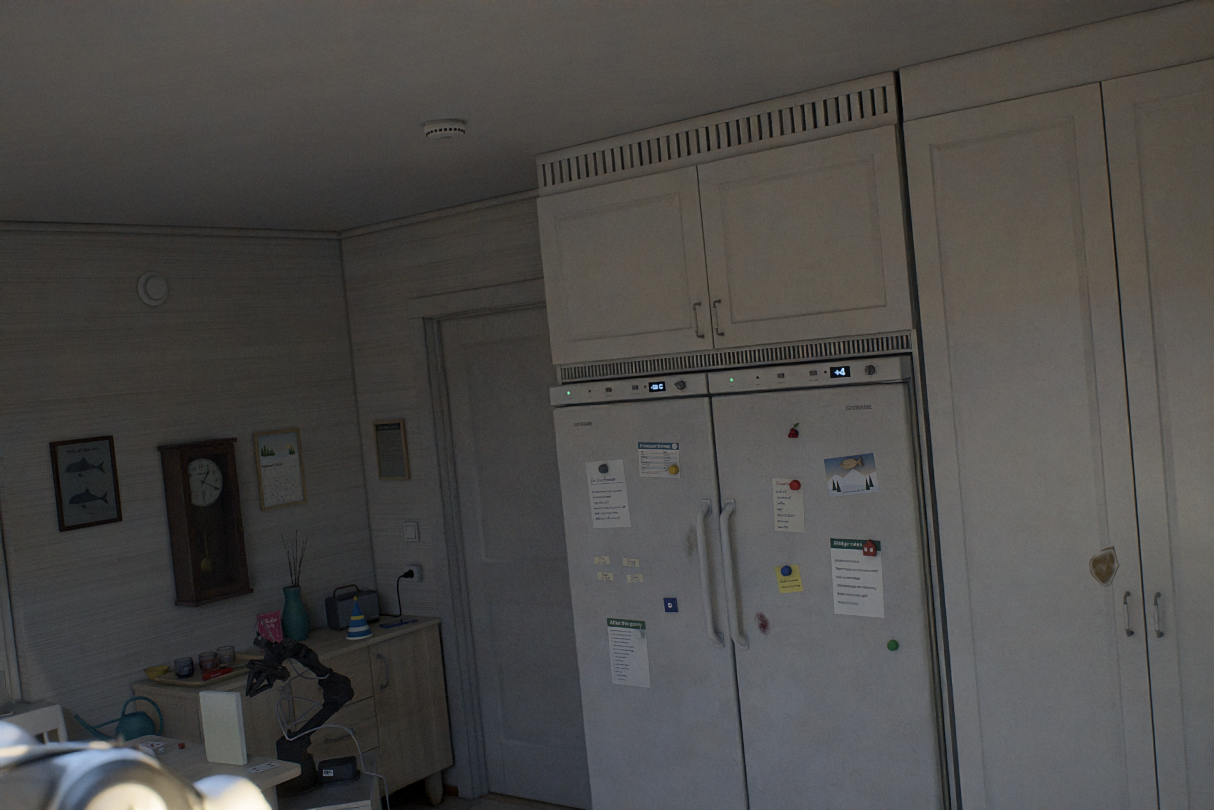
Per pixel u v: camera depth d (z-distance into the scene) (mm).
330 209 4668
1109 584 2943
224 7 2133
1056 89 2924
